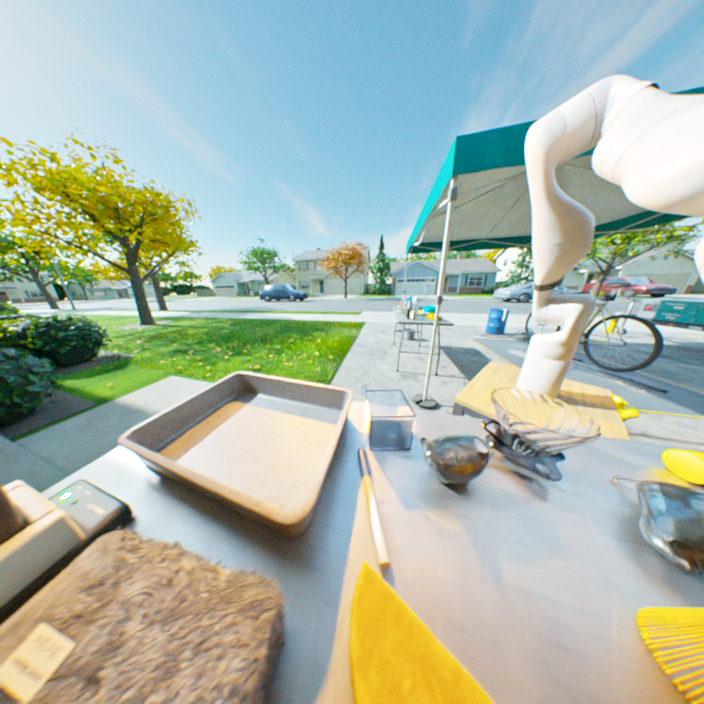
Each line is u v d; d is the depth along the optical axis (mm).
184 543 190
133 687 90
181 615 113
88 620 111
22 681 92
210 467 273
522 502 219
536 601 148
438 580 162
